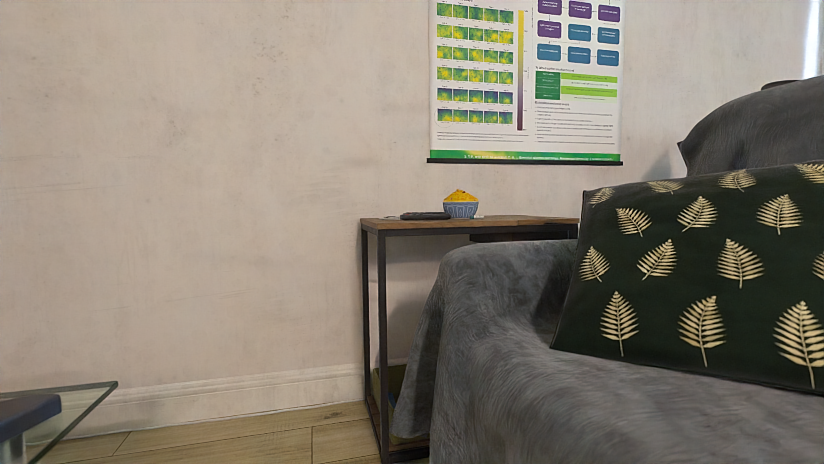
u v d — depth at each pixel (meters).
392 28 1.383
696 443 0.422
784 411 0.485
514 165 1.539
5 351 1.173
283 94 1.311
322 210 1.371
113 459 1.109
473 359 0.731
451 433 0.731
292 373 1.379
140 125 1.215
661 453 0.406
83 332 1.220
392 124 1.408
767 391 0.535
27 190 1.157
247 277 1.326
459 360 0.740
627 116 1.651
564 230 1.148
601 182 1.644
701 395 0.527
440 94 1.438
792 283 0.542
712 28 1.725
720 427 0.452
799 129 0.749
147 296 1.256
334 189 1.375
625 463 0.407
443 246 1.492
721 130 0.911
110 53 1.182
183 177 1.256
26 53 1.132
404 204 1.442
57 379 1.212
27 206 1.160
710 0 1.711
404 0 1.386
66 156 1.174
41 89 1.147
